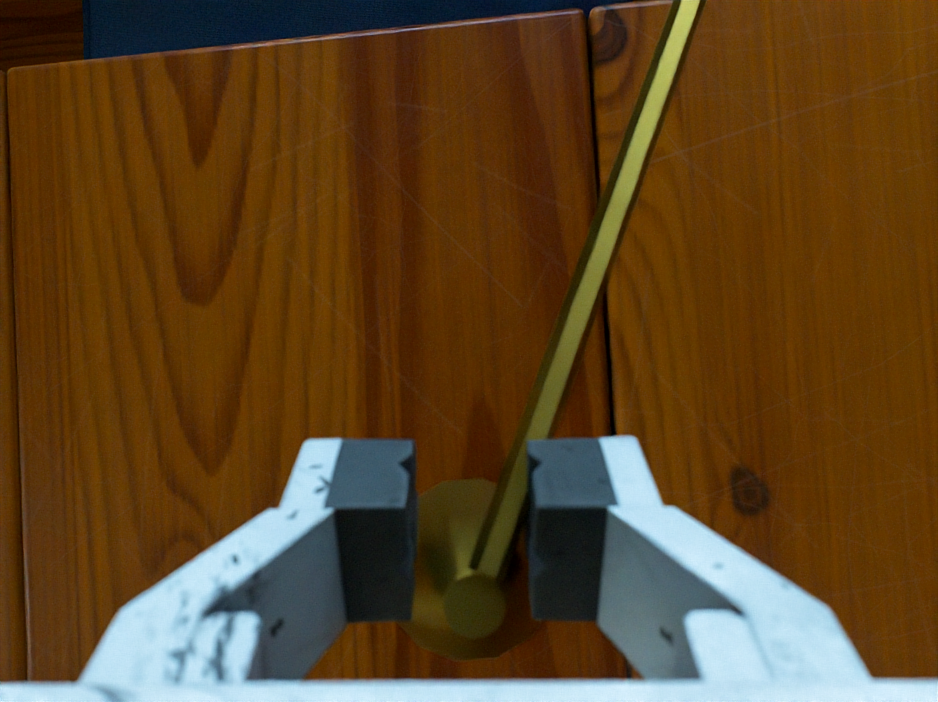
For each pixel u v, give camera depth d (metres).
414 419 0.200
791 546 0.189
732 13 0.194
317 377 0.203
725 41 0.194
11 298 0.216
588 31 0.203
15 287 0.214
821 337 0.189
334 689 0.053
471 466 0.198
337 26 0.484
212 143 0.208
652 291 0.194
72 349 0.211
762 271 0.192
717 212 0.193
